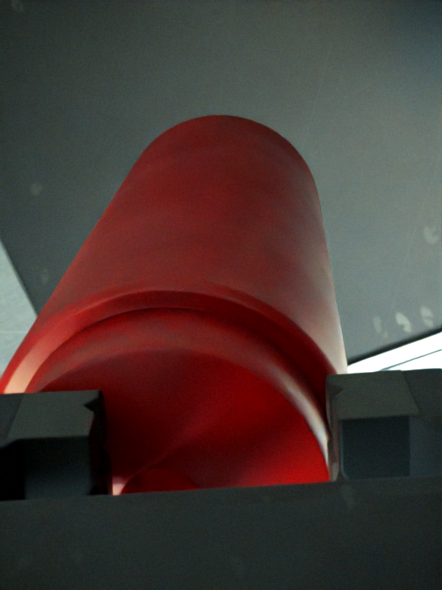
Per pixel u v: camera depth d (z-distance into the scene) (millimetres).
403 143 455
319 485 100
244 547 90
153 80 507
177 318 160
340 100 464
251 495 99
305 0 459
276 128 483
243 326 164
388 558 87
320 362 166
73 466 135
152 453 154
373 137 461
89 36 518
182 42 494
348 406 137
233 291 165
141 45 505
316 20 459
